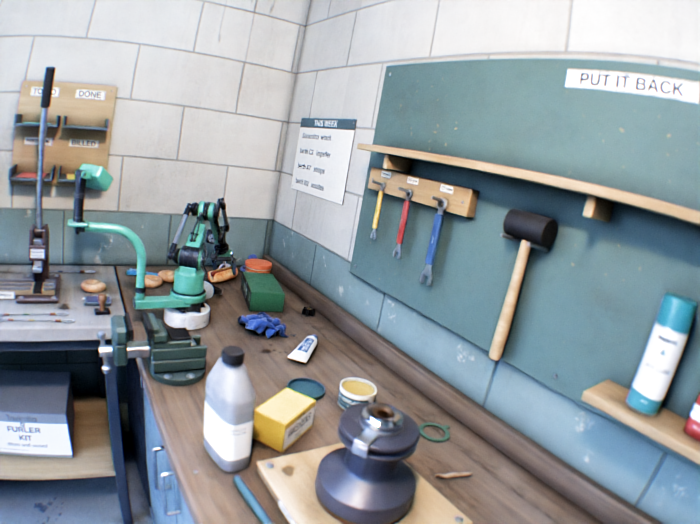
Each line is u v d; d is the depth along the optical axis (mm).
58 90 1363
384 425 654
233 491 700
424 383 1162
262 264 1821
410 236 1232
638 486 680
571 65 810
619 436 734
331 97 1636
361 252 1424
